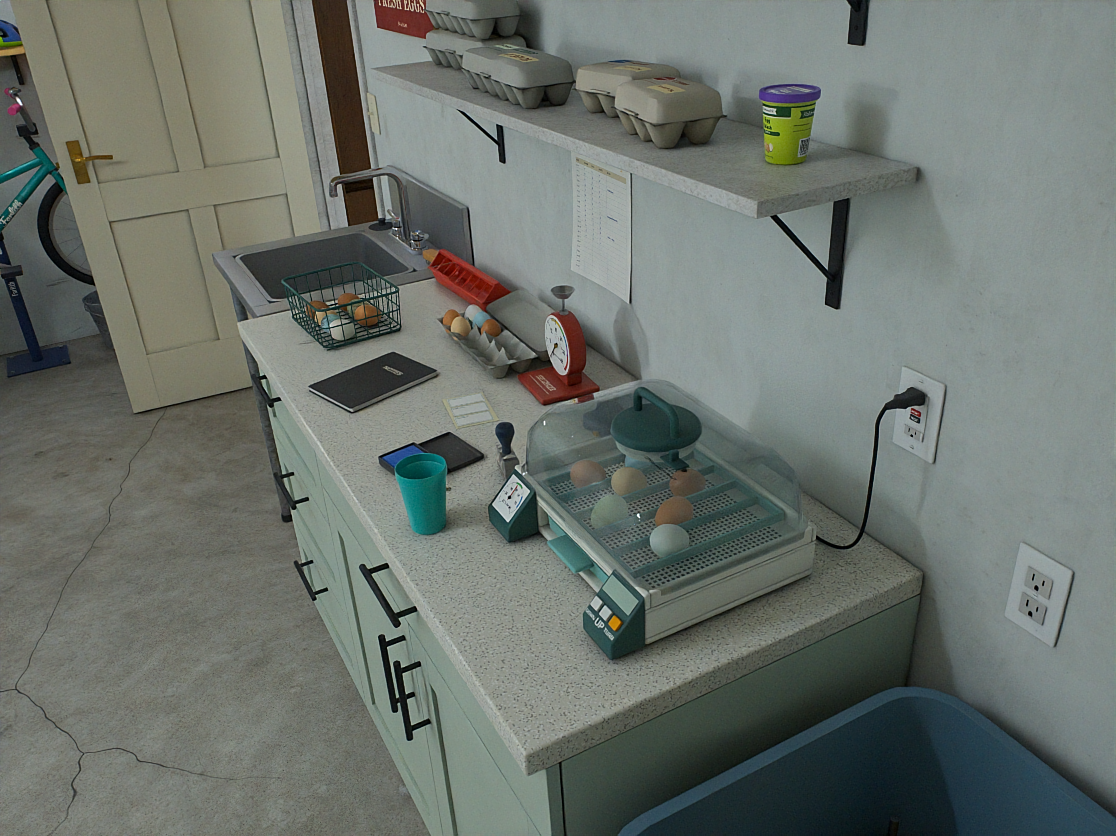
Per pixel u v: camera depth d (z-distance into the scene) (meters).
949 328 1.149
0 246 4.097
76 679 2.511
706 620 1.231
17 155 4.175
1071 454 1.047
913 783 1.301
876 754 1.271
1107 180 0.927
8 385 4.160
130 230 3.566
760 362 1.502
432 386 1.873
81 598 2.813
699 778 1.235
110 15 3.258
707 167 1.163
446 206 2.480
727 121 1.389
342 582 2.039
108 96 3.355
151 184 3.520
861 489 1.371
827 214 1.281
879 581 1.282
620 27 1.593
